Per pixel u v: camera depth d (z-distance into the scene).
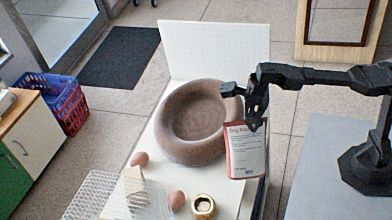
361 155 1.288
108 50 3.381
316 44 2.747
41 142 2.355
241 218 1.561
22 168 2.239
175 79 1.801
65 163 2.513
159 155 1.481
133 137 2.590
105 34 3.583
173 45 1.651
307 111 2.533
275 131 2.448
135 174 1.324
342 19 2.568
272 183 2.179
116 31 3.585
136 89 2.951
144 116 2.722
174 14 3.670
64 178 2.426
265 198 2.029
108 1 3.641
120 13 3.824
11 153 2.148
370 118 2.419
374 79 1.024
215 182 1.355
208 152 1.350
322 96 2.611
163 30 1.608
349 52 2.744
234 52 1.579
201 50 1.624
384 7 2.453
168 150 1.378
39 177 2.462
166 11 3.730
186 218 1.272
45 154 2.402
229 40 1.543
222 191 1.325
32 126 2.268
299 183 1.337
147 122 2.674
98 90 3.007
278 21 3.328
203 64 1.679
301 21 2.674
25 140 2.231
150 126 1.601
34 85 2.776
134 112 2.767
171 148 1.370
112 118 2.755
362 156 1.285
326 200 1.279
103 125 2.716
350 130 1.472
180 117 1.548
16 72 2.679
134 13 3.787
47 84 2.727
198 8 3.684
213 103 1.579
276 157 2.303
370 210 1.238
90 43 3.500
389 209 1.233
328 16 2.580
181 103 1.583
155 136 1.439
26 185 2.287
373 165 1.256
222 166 1.400
